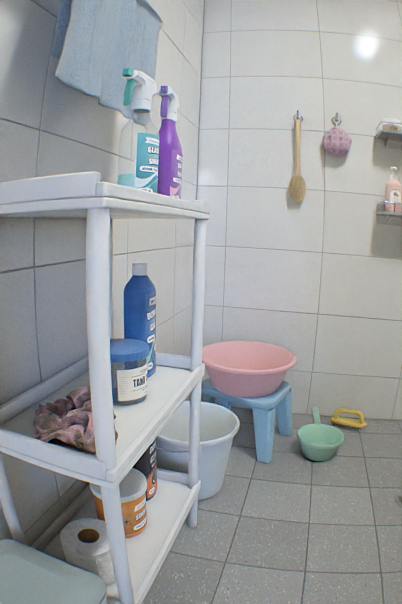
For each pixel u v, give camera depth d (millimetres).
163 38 1084
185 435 1252
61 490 764
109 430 453
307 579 743
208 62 1513
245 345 1574
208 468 1043
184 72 1323
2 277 580
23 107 558
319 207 1518
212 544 888
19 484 621
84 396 609
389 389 1563
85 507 817
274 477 1205
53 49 493
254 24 1426
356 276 1527
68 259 771
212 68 1515
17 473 619
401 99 1337
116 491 472
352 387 1604
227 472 1237
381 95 1358
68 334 792
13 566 446
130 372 672
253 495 1108
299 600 676
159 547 708
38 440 487
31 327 667
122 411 664
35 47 541
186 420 1250
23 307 641
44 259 691
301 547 863
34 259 662
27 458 490
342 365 1601
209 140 1580
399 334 1516
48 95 616
